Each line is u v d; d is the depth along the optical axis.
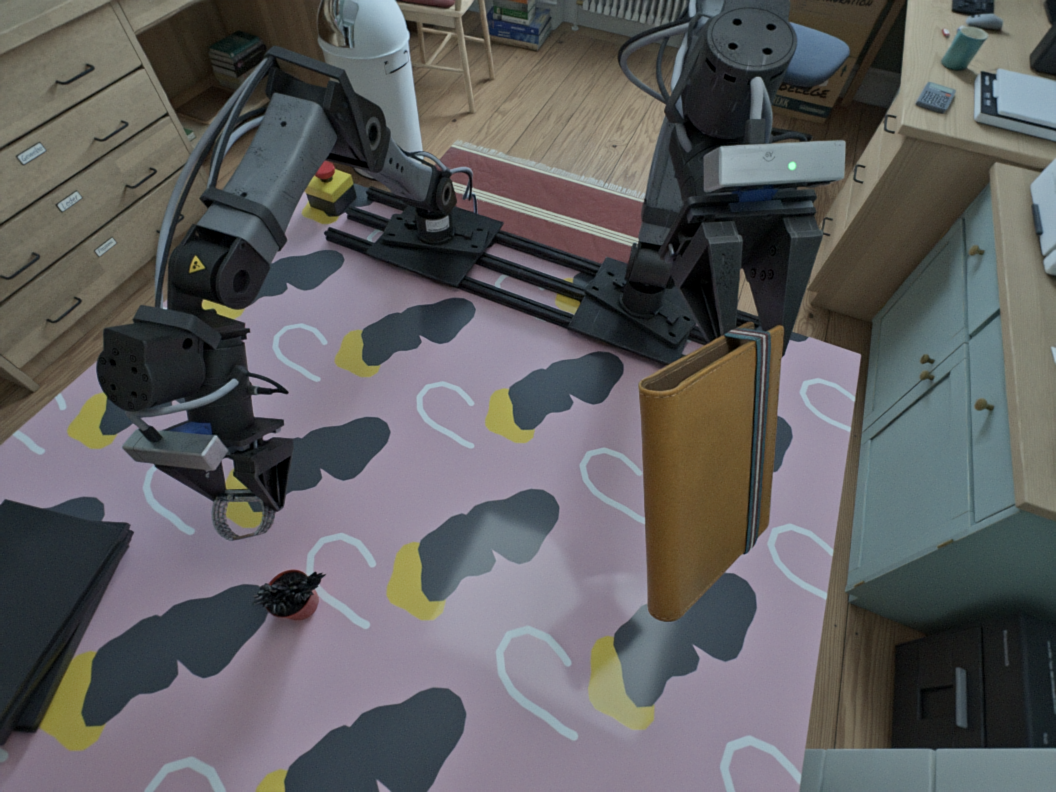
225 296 0.517
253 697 0.620
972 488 1.135
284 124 0.563
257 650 0.647
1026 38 1.884
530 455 0.801
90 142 1.722
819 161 0.362
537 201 2.462
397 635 0.661
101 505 0.738
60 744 0.590
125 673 0.629
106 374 0.473
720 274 0.391
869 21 2.509
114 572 0.690
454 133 2.749
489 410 0.841
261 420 0.604
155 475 0.765
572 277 1.006
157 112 1.885
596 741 0.607
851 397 0.876
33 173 1.610
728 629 0.676
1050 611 1.166
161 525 0.726
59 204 1.701
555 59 3.199
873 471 1.584
